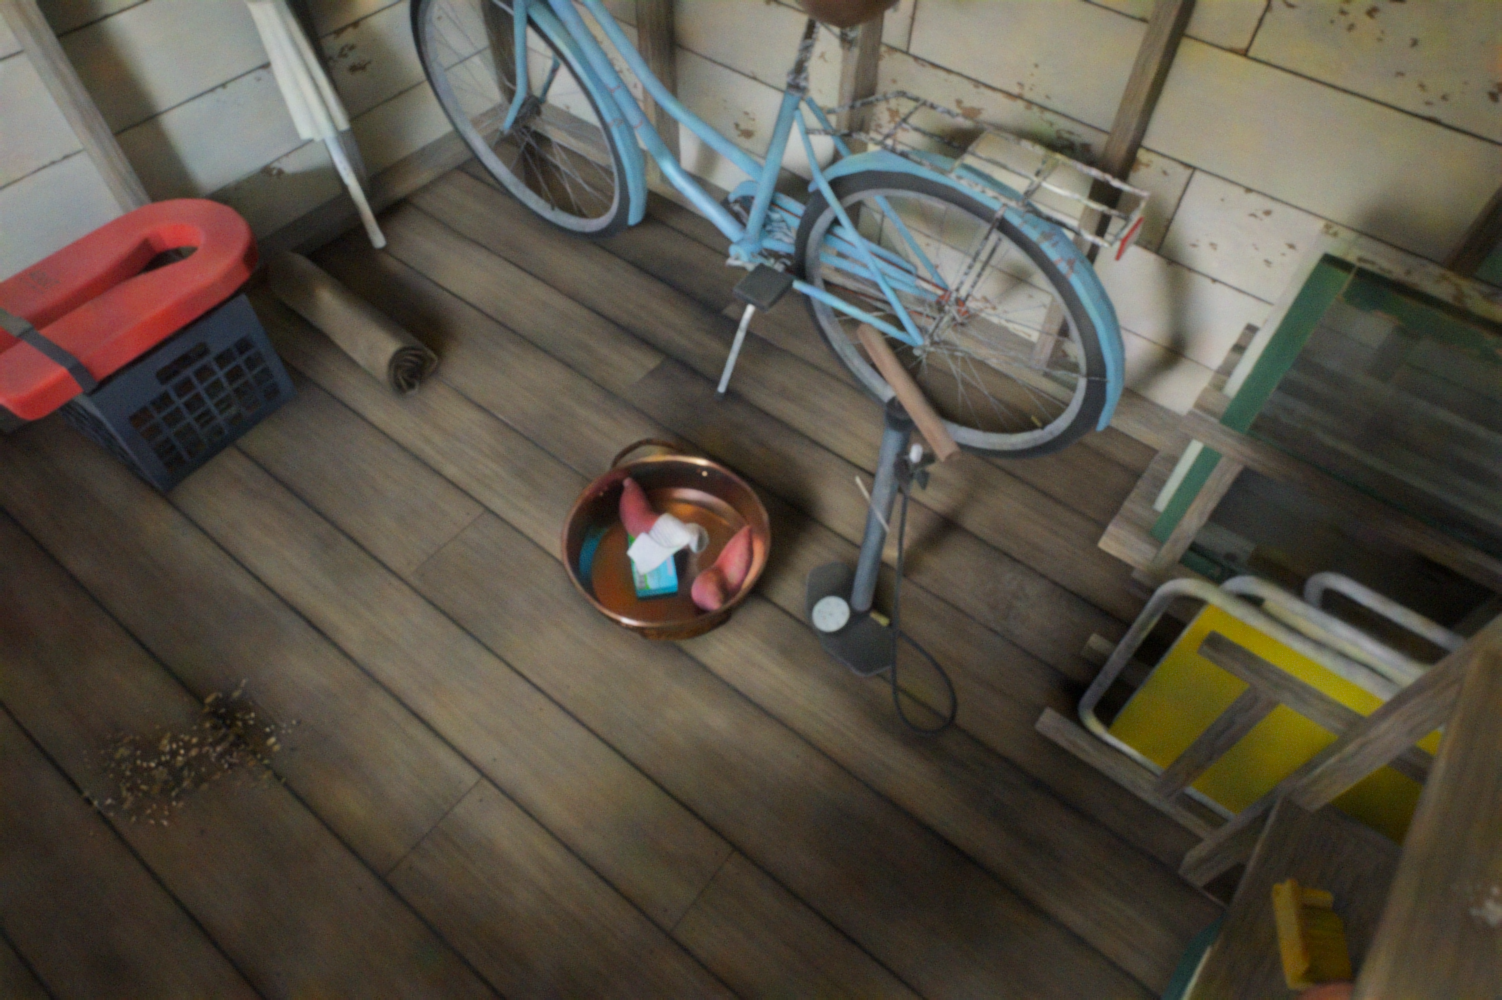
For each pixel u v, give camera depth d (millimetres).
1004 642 1724
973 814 1536
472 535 1838
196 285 1744
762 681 1667
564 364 2127
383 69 2323
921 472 1316
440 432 1990
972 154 1408
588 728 1617
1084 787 1567
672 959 1398
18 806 1508
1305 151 1536
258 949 1393
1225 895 1470
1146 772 1537
